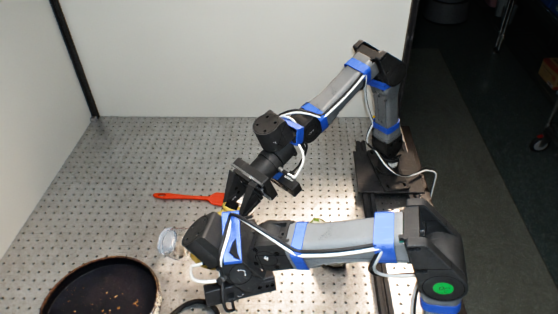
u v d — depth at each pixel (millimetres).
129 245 1196
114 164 1457
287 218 1258
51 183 1392
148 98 1615
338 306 1042
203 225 695
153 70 1541
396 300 1051
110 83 1581
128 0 1389
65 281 1059
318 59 1493
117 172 1426
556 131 2662
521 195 2511
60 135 1443
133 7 1403
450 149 2838
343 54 1479
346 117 1637
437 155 2795
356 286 1082
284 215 1274
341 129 1580
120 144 1538
